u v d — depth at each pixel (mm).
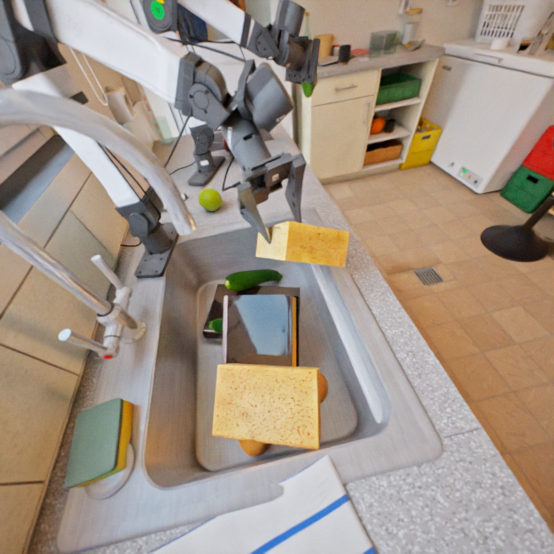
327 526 268
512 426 1027
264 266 745
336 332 529
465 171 2044
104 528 287
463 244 1704
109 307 387
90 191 554
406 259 1673
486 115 1786
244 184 338
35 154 561
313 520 272
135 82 917
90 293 352
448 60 1981
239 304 486
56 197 458
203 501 293
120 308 400
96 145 387
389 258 1695
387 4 1767
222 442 477
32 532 291
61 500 310
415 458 296
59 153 548
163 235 560
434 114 2228
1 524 267
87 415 339
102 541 279
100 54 301
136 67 310
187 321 600
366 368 406
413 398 337
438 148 2267
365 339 400
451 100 2033
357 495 283
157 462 353
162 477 337
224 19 571
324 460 304
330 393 512
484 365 1191
